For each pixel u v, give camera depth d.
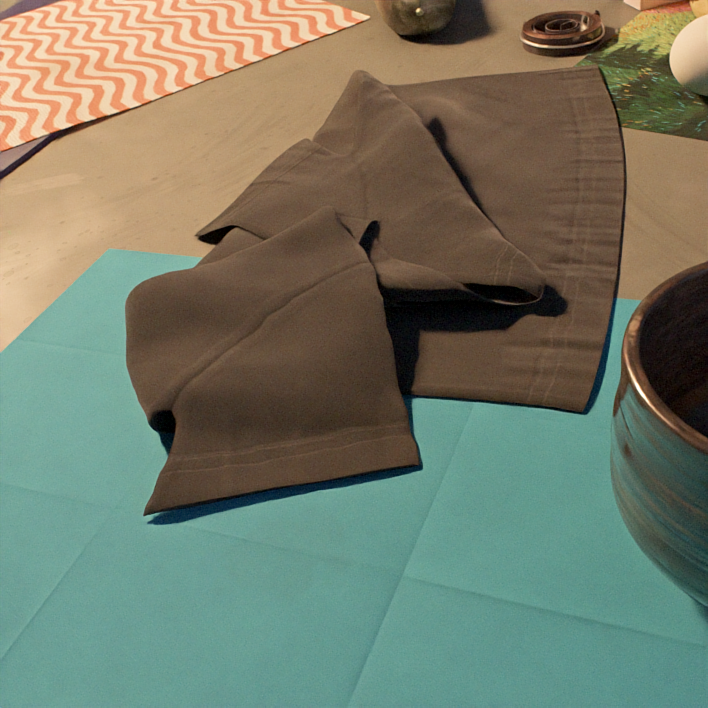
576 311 0.338
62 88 0.611
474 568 0.255
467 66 0.548
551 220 0.391
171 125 0.545
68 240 0.448
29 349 0.376
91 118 0.563
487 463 0.287
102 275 0.415
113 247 0.435
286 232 0.381
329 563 0.264
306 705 0.230
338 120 0.482
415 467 0.290
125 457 0.314
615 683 0.222
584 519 0.263
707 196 0.392
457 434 0.299
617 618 0.236
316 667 0.238
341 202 0.409
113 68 0.627
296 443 0.302
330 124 0.481
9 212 0.483
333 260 0.360
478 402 0.310
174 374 0.323
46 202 0.486
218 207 0.452
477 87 0.516
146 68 0.620
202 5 0.716
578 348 0.321
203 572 0.269
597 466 0.279
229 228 0.433
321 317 0.333
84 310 0.394
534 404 0.303
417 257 0.369
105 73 0.622
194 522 0.285
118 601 0.265
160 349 0.338
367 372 0.314
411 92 0.524
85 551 0.282
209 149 0.509
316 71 0.579
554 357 0.319
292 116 0.528
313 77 0.572
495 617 0.242
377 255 0.371
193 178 0.482
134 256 0.425
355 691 0.231
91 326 0.383
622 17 0.574
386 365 0.317
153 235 0.439
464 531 0.266
